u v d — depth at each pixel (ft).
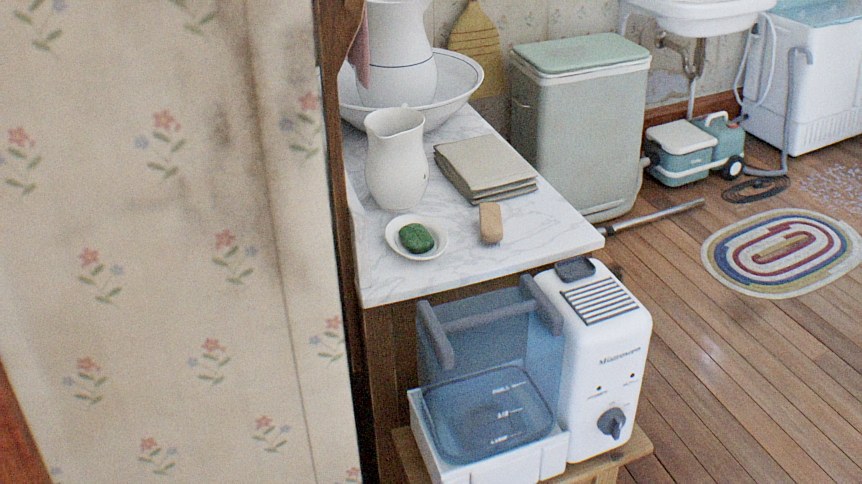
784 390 4.583
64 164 1.456
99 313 1.570
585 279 2.878
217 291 1.665
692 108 8.826
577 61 6.885
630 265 6.471
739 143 7.958
